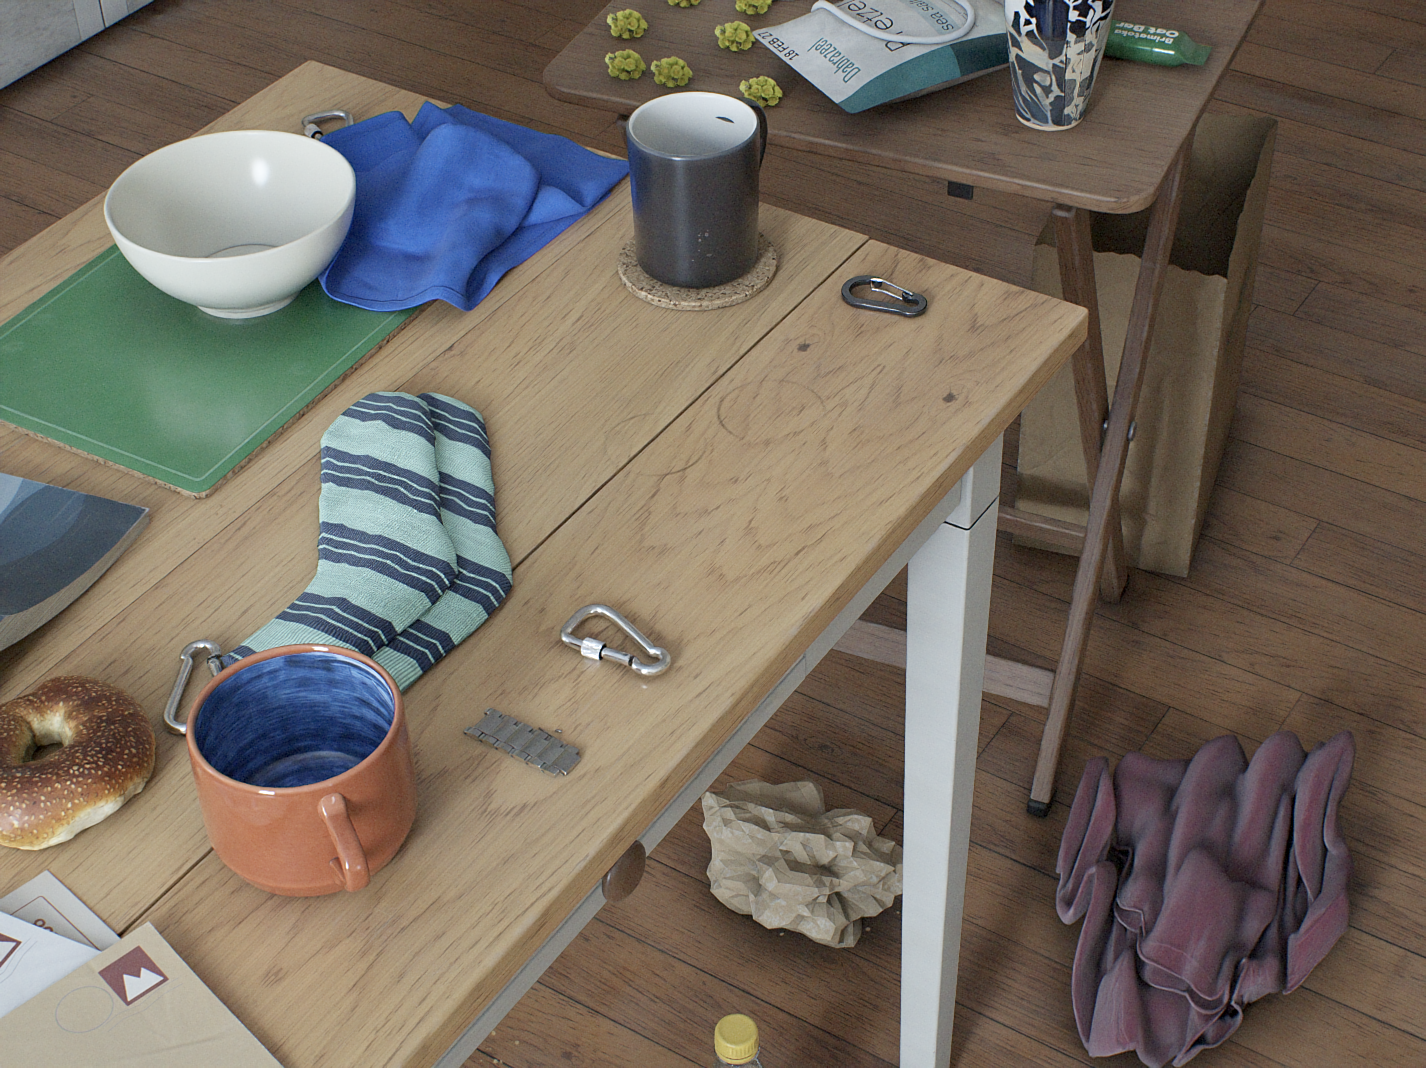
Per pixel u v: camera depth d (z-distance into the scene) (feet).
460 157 4.926
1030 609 7.651
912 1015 5.966
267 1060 3.308
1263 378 8.586
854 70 5.762
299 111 5.388
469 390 4.540
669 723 3.821
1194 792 6.615
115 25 10.941
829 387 4.516
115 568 4.158
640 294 4.754
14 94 10.462
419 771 3.753
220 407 4.484
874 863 6.513
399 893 3.556
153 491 4.324
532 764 3.747
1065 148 5.671
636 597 4.062
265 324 4.695
